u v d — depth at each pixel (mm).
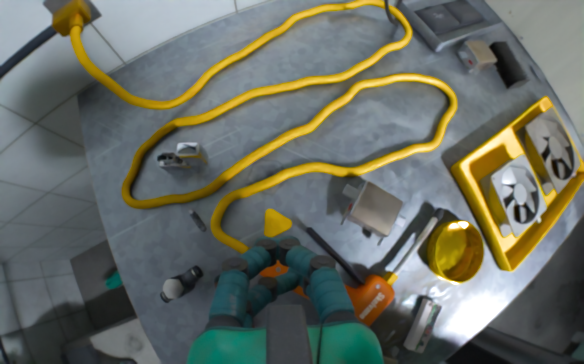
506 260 246
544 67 326
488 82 324
